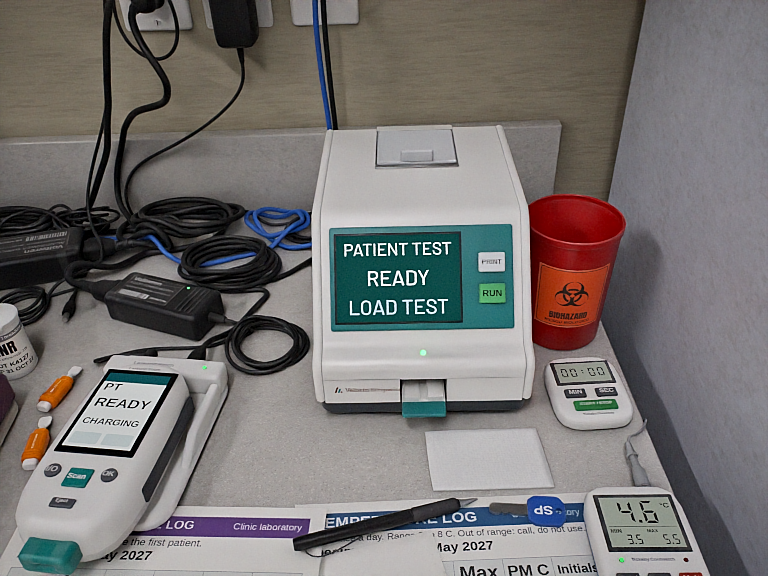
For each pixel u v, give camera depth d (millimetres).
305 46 725
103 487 439
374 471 506
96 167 784
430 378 517
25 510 427
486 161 586
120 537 437
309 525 465
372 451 521
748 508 463
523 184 803
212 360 610
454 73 744
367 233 521
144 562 447
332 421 547
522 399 536
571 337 594
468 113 772
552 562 442
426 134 631
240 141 767
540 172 794
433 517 468
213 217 798
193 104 762
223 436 538
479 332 521
